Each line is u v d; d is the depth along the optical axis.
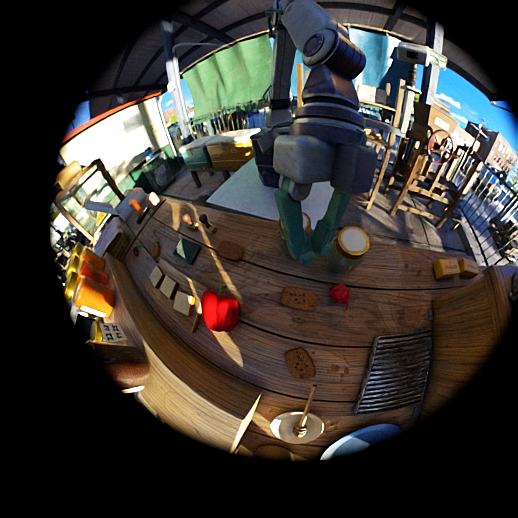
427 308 0.185
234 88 1.803
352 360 0.154
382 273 0.279
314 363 0.161
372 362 0.131
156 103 1.341
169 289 0.220
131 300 0.140
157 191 2.186
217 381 0.097
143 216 0.442
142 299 0.195
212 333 0.194
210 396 0.053
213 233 0.376
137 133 1.270
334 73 0.065
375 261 0.303
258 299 0.259
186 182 2.333
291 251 0.154
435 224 1.340
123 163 1.187
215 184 2.124
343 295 0.233
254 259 0.325
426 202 1.688
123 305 0.099
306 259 0.153
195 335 0.181
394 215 1.521
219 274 0.295
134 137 1.240
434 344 0.106
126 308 0.099
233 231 0.383
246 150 1.379
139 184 1.767
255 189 0.576
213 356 0.156
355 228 0.251
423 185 1.872
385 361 0.124
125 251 0.303
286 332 0.211
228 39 1.528
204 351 0.159
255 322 0.224
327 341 0.193
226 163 1.557
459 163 1.132
